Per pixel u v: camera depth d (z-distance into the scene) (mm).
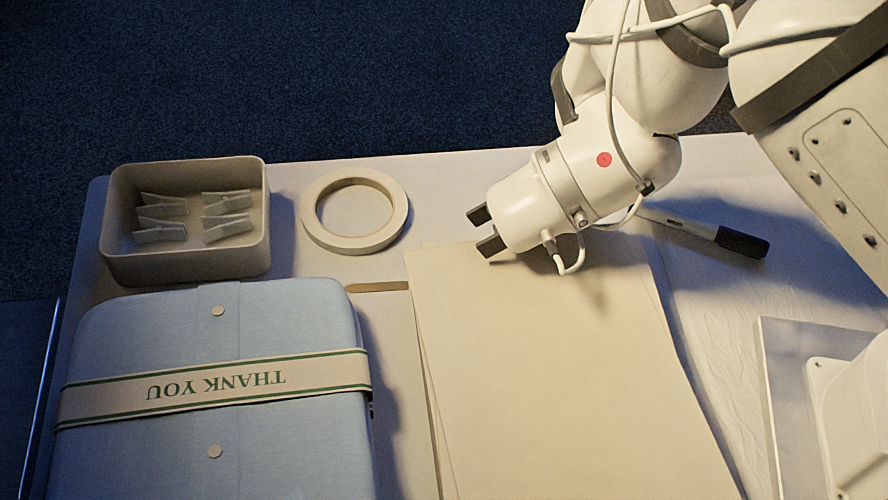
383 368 643
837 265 729
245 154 1500
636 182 599
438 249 671
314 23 1761
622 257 674
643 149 586
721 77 509
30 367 1114
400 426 612
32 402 1081
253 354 592
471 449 560
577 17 1815
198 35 1718
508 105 1618
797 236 749
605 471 554
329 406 565
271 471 530
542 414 579
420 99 1618
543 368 603
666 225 745
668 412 585
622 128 595
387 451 599
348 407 565
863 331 665
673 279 711
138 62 1654
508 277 656
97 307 617
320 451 541
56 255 1335
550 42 1753
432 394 588
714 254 731
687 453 565
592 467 555
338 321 616
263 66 1662
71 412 552
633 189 604
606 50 545
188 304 622
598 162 597
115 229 692
